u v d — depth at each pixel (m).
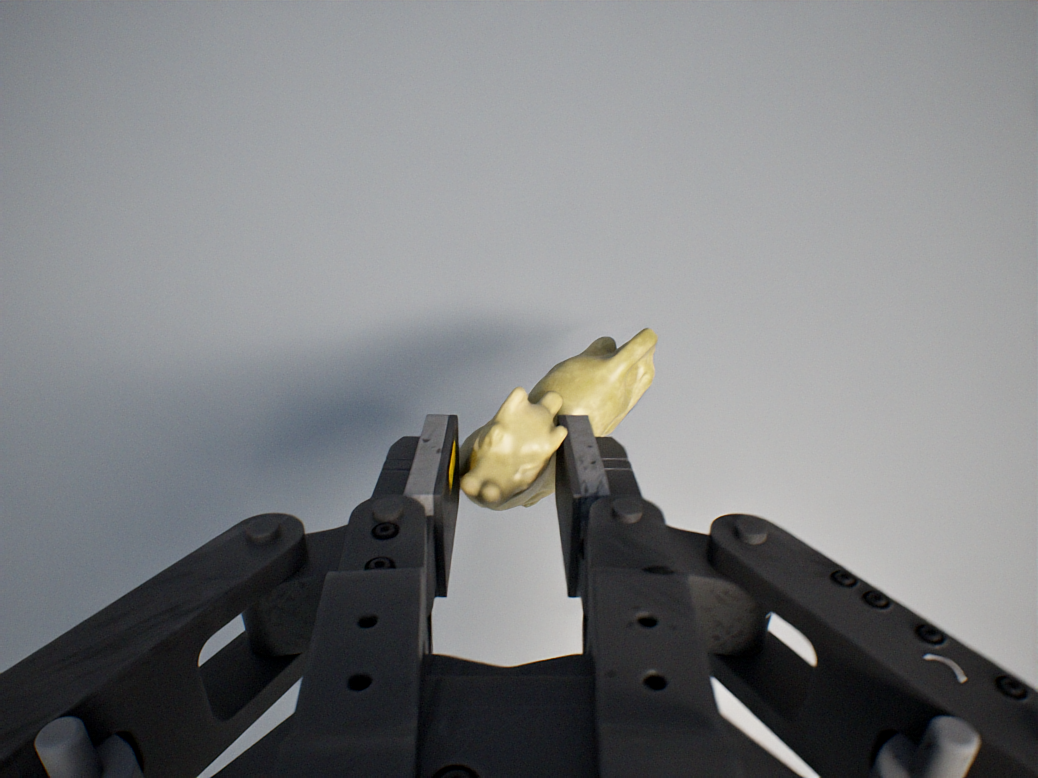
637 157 0.320
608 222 0.311
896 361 0.301
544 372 0.291
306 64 0.324
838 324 0.304
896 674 0.070
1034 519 0.286
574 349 0.294
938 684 0.068
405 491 0.109
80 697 0.065
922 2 0.358
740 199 0.318
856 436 0.291
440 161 0.314
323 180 0.309
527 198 0.312
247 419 0.279
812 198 0.320
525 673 0.073
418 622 0.071
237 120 0.315
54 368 0.280
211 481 0.272
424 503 0.109
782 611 0.084
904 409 0.296
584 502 0.109
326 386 0.285
